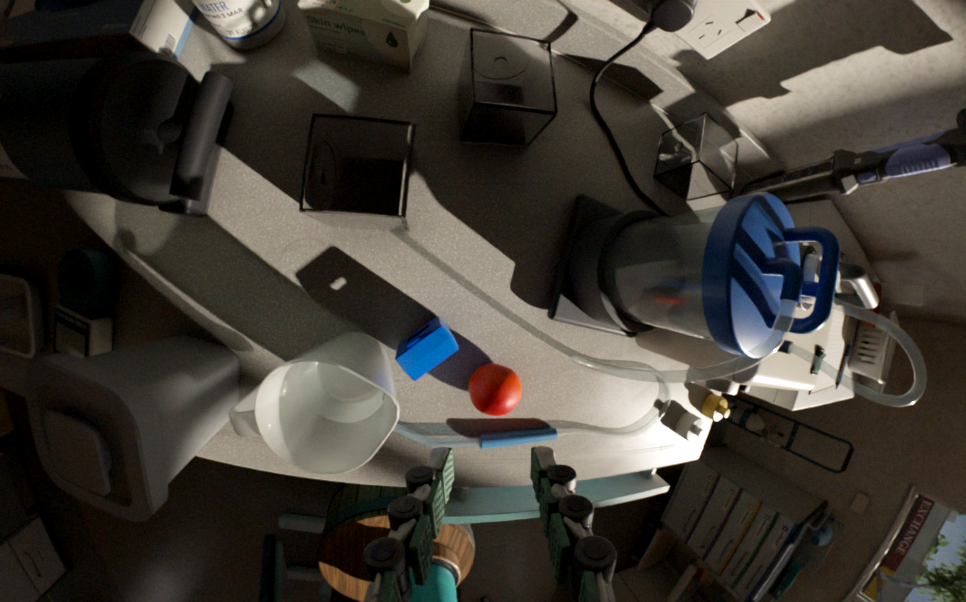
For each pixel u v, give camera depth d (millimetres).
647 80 285
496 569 1460
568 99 291
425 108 250
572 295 297
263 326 232
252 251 221
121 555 735
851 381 548
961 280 333
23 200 112
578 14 220
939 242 285
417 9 181
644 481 503
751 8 139
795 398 385
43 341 137
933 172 181
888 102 154
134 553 769
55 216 135
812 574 889
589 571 67
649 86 294
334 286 248
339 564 434
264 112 205
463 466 310
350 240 248
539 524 1493
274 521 1041
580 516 92
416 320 275
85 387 82
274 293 232
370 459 277
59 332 133
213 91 132
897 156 153
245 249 218
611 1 204
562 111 291
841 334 436
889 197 279
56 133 68
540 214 299
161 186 142
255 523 1010
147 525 808
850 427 1009
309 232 235
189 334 208
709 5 153
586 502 99
